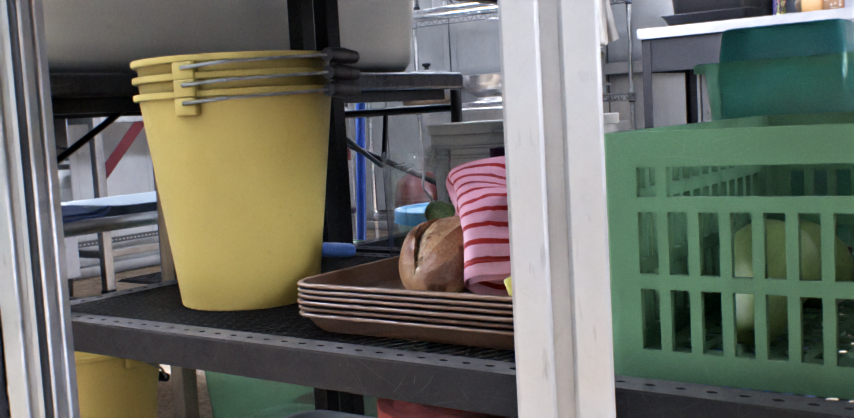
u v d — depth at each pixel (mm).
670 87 4605
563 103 412
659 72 4219
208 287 1246
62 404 833
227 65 1188
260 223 1228
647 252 913
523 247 419
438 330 985
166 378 1802
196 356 1117
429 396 929
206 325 1173
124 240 4356
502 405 883
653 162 814
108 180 4551
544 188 416
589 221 415
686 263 1006
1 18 804
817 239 1010
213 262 1235
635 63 4639
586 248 416
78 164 4429
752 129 767
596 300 417
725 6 3922
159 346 1154
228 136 1199
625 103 4743
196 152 1208
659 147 810
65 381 845
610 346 419
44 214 818
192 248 1243
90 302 1375
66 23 1457
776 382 777
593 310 418
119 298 1403
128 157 4635
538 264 419
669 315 820
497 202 1047
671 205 809
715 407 767
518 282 420
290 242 1253
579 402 422
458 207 1068
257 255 1234
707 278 799
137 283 4175
